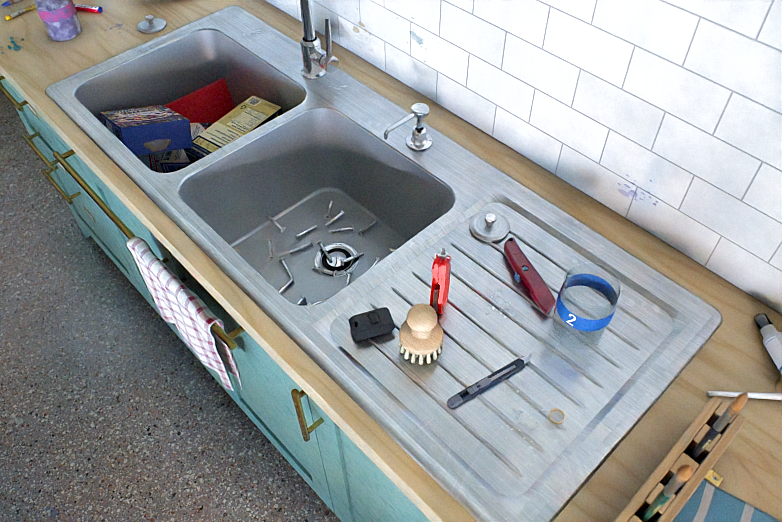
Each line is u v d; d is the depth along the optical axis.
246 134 1.255
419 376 0.916
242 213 1.328
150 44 1.466
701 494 0.798
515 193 1.144
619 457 0.832
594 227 1.093
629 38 0.913
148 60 1.460
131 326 2.065
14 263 2.239
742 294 0.999
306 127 1.329
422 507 0.815
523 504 0.792
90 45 1.472
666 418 0.867
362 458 1.103
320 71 1.369
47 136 1.771
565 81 1.041
